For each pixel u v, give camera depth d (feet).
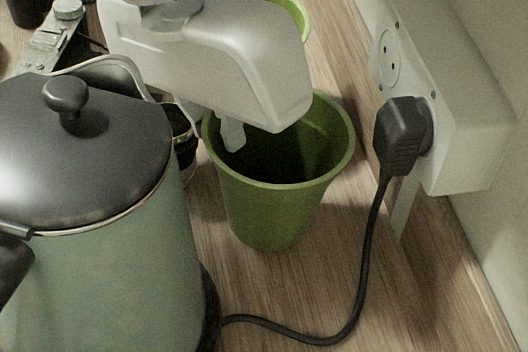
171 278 1.397
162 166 1.222
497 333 1.543
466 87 1.469
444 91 1.456
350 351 1.816
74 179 1.168
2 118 1.241
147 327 1.413
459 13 1.617
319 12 2.557
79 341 1.353
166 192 1.266
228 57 1.522
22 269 1.149
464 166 1.499
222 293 1.898
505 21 1.433
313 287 1.931
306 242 2.025
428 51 1.535
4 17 2.567
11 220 1.127
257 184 1.663
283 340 1.822
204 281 1.841
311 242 2.027
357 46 2.202
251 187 1.704
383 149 1.545
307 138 1.966
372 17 2.156
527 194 1.429
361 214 2.105
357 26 2.199
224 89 1.592
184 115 1.987
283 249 2.004
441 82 1.473
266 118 1.524
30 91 1.291
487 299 1.595
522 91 1.403
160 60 1.734
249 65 1.435
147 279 1.324
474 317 1.636
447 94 1.450
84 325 1.321
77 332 1.332
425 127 1.481
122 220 1.187
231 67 1.536
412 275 1.979
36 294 1.252
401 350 1.829
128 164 1.201
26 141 1.207
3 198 1.141
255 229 1.889
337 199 2.135
